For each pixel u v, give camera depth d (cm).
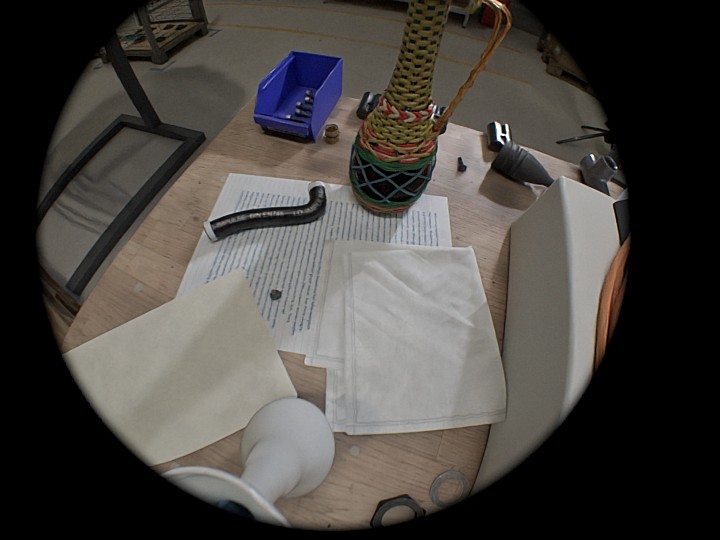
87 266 118.9
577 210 23.2
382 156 27.4
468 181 39.3
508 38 281.8
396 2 330.1
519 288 27.5
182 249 33.3
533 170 36.0
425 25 18.2
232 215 32.9
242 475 10.3
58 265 124.9
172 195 37.9
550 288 22.1
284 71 45.7
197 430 22.8
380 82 211.1
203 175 39.9
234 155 42.1
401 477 21.1
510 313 27.6
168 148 170.8
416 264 31.8
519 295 27.1
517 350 23.8
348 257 32.1
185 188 38.6
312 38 257.7
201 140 170.4
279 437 15.0
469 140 44.3
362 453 22.3
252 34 267.0
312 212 33.7
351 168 32.1
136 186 153.6
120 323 28.1
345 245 33.3
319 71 47.9
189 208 36.6
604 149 178.7
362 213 36.2
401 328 27.9
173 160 156.3
